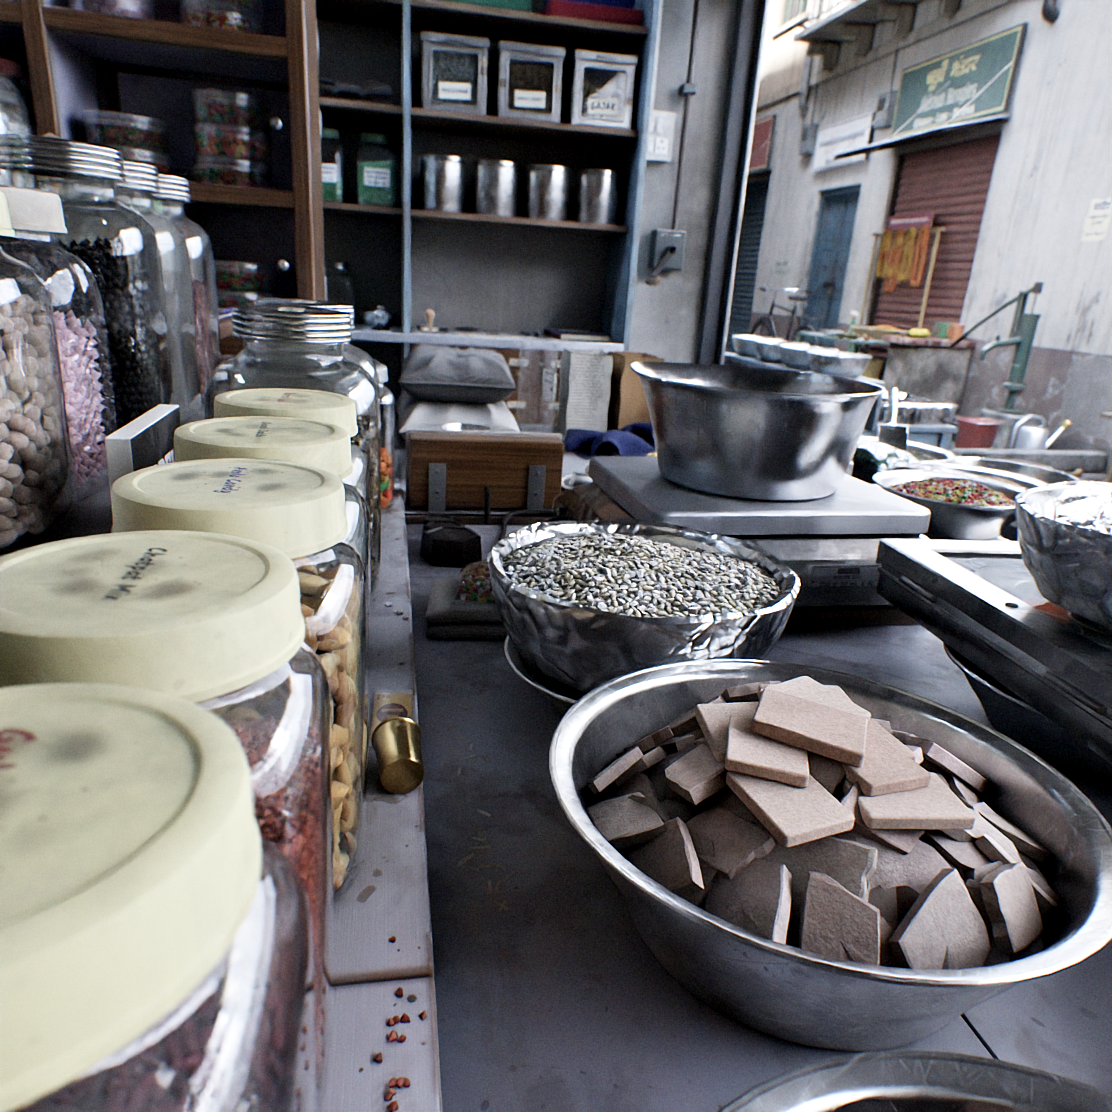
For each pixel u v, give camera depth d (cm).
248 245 182.5
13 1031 11.2
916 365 711.2
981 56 703.6
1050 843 39.4
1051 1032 37.2
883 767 37.0
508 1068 33.7
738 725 39.5
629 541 62.0
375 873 39.2
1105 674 47.9
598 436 141.7
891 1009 31.2
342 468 44.3
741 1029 36.1
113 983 12.0
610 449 139.7
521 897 42.6
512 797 50.6
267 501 31.6
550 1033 35.3
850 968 28.7
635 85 291.9
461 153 308.6
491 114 297.8
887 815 34.8
